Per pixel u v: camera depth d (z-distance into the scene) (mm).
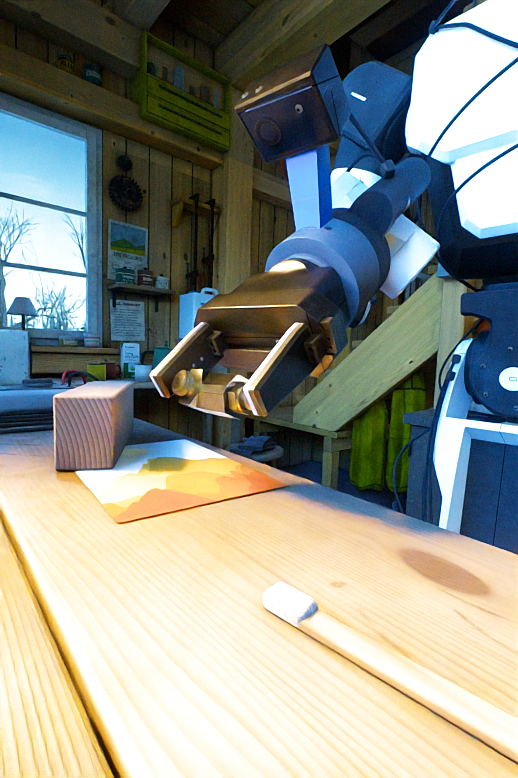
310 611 143
